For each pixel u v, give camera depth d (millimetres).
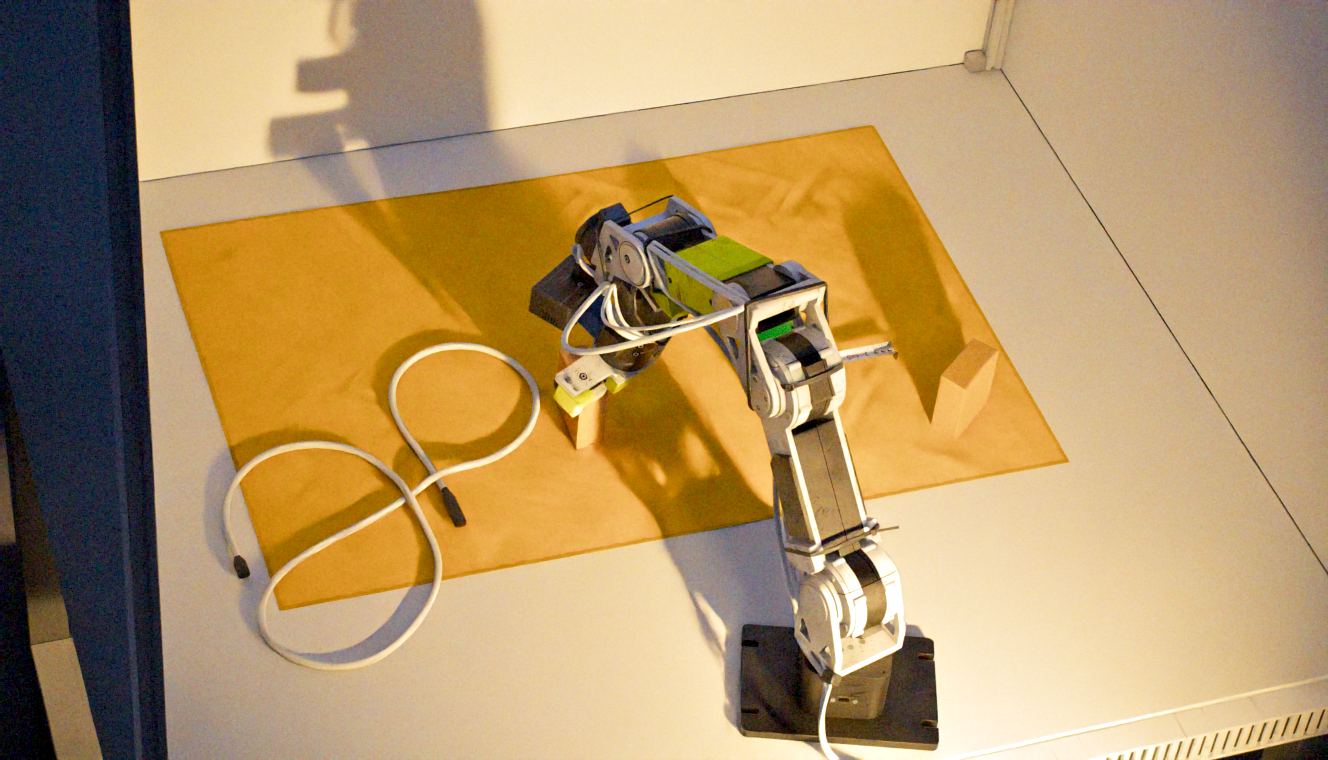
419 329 2984
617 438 2896
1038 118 3311
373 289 3021
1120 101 3108
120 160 1866
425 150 3190
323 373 2926
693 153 3227
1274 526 2888
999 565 2818
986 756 2649
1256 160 2849
